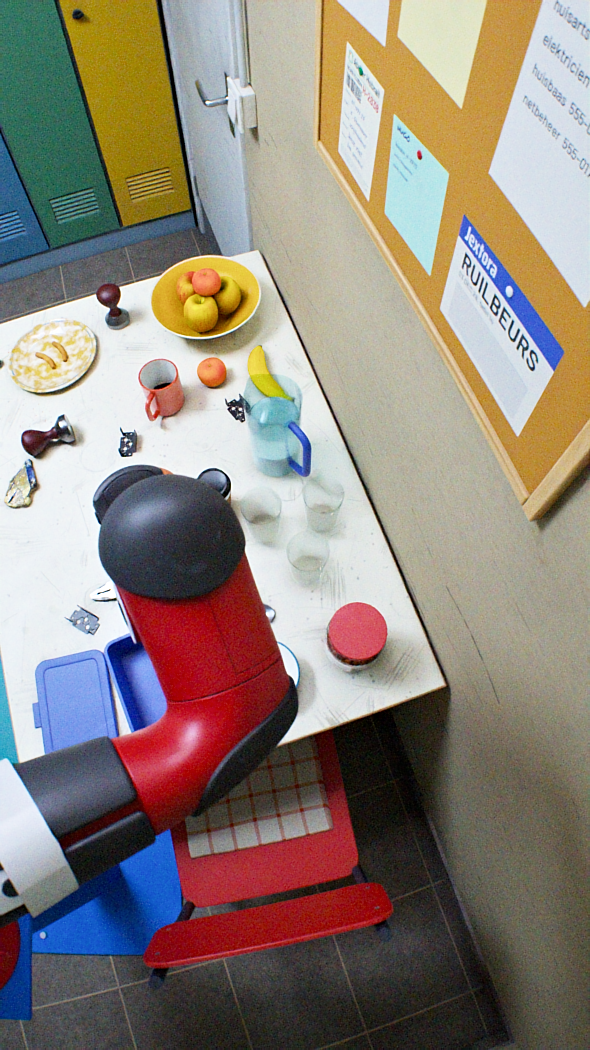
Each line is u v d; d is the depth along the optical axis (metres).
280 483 1.168
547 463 0.506
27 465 1.183
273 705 0.375
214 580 0.357
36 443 1.168
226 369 1.285
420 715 1.292
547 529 0.557
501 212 0.452
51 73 1.746
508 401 0.538
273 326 1.333
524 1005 1.088
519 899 0.943
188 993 1.380
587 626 0.531
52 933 1.431
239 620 0.368
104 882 1.367
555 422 0.476
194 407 1.246
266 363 1.289
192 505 0.355
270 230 1.297
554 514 0.537
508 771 0.840
